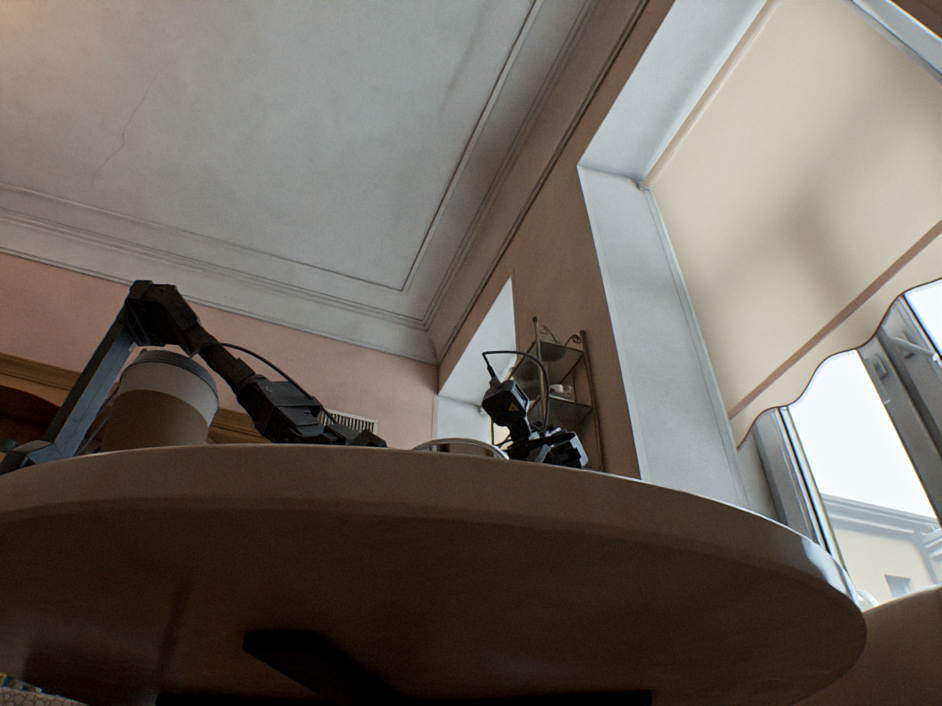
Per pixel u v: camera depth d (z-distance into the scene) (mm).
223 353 772
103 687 563
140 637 408
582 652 393
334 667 389
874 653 747
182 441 362
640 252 2277
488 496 253
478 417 3803
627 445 1727
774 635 373
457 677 449
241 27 2539
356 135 2943
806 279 1621
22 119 2846
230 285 3624
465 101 2801
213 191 3188
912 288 1291
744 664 428
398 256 3511
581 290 2265
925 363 1291
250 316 3649
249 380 737
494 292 3249
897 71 1446
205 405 388
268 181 3143
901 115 1412
